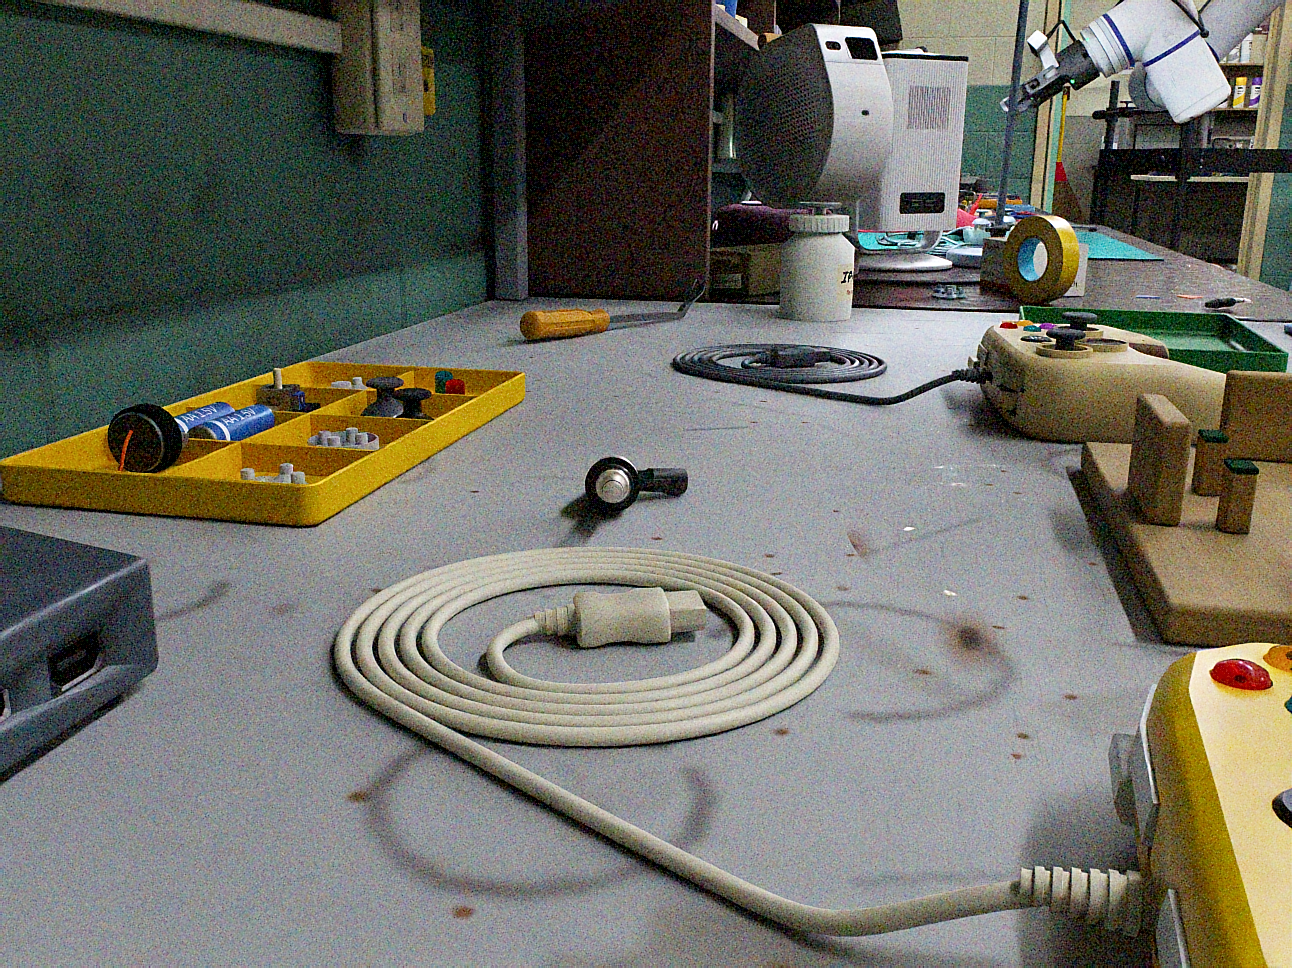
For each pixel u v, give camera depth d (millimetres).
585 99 1098
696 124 1081
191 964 195
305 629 333
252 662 311
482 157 1074
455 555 395
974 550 405
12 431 529
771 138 1331
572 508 449
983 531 426
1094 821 239
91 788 248
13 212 522
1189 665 220
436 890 215
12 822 236
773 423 597
